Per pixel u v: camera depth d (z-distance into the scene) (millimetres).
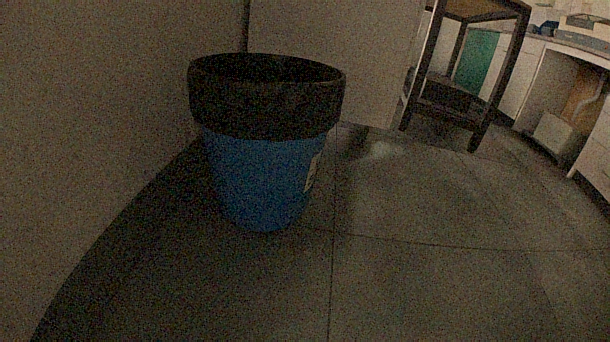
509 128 1607
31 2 81
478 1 772
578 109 1092
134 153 309
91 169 226
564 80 1237
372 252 428
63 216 182
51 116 153
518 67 1493
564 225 561
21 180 122
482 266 413
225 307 299
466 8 978
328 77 410
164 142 386
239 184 351
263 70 458
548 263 414
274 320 296
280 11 575
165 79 348
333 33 596
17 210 116
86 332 185
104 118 235
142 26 256
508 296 344
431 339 284
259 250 398
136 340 218
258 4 567
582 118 1146
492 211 588
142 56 277
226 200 394
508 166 902
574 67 1144
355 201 551
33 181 138
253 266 368
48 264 152
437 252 442
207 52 465
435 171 738
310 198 538
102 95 223
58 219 174
